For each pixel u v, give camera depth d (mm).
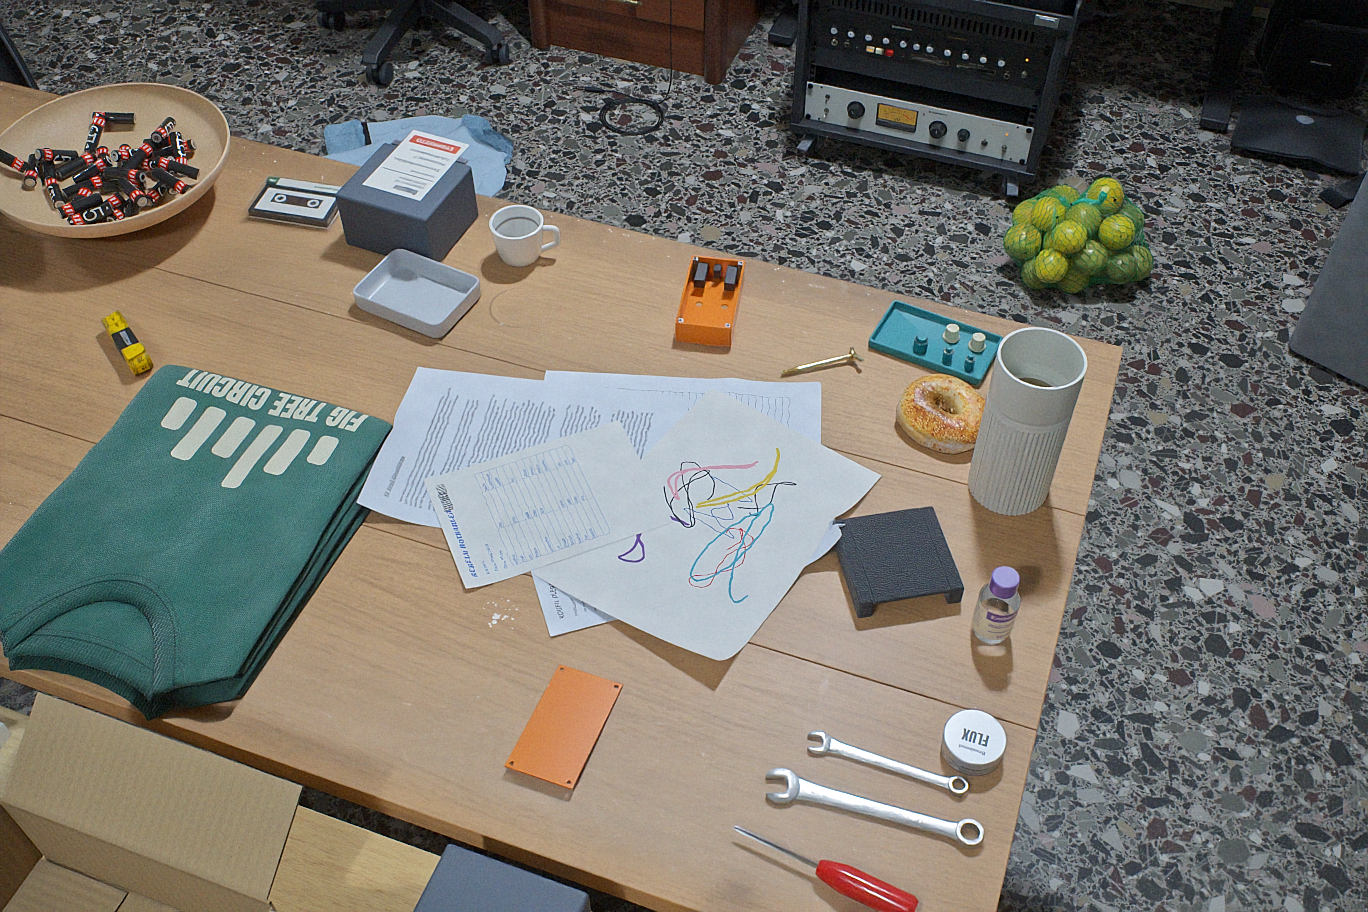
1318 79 3048
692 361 1467
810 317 1512
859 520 1291
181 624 1205
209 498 1303
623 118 3086
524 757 1142
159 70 3215
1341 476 2381
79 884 1093
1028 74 2667
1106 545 2282
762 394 1432
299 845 1123
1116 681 2108
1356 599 2209
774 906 1067
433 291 1537
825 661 1216
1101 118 3083
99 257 1581
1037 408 1210
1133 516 2323
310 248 1591
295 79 3190
